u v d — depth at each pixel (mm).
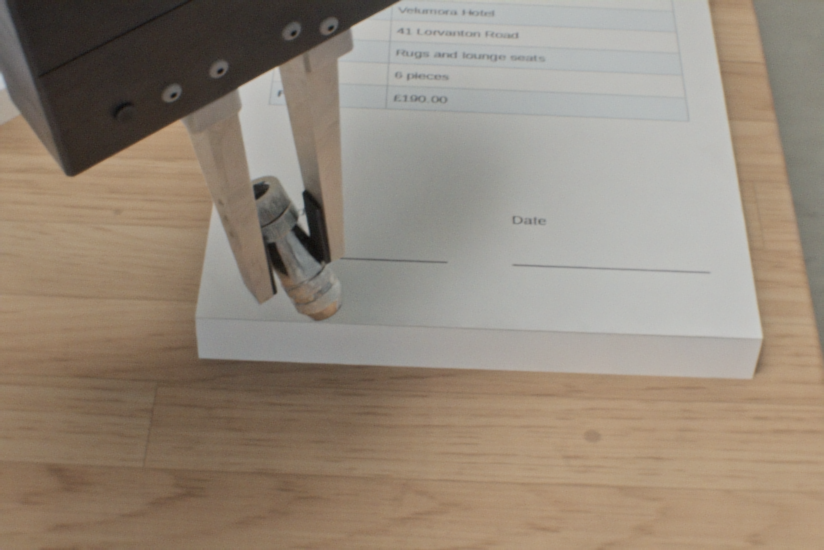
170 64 468
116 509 604
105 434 628
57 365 651
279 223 590
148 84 468
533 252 669
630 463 626
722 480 621
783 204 727
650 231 680
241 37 477
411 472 620
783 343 670
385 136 716
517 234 676
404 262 663
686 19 780
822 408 647
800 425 640
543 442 632
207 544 595
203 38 469
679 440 634
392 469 621
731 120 766
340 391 646
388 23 771
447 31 768
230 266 659
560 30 771
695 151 715
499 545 598
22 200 715
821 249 1186
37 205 714
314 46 498
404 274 659
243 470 618
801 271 699
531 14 779
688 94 742
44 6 427
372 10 503
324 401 643
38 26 430
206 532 598
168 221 709
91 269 688
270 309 644
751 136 758
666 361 651
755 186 735
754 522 608
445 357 652
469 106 731
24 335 661
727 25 816
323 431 632
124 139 478
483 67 750
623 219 684
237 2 467
